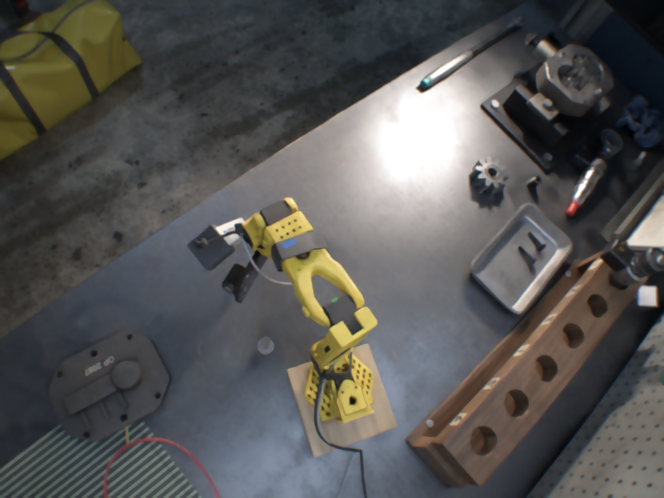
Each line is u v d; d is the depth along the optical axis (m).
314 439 0.667
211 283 0.735
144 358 0.664
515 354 0.678
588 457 0.633
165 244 0.746
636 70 1.087
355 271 0.781
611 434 0.637
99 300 0.697
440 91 0.953
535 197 0.896
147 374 0.656
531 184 0.887
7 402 0.623
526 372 0.641
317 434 0.670
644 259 0.646
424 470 0.684
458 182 0.878
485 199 0.874
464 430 0.599
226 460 0.647
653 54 1.029
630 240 0.839
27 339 0.659
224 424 0.664
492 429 0.604
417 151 0.888
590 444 0.658
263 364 0.704
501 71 1.006
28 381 0.638
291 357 0.714
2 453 0.598
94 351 0.665
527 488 0.696
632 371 0.740
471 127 0.932
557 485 0.634
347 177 0.843
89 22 1.596
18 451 0.603
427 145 0.897
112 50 1.729
